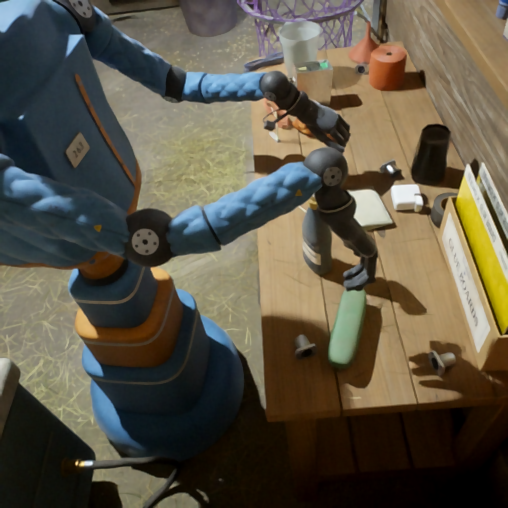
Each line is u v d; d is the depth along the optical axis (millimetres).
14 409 1151
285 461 1671
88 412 1862
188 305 1582
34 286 2306
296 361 974
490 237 869
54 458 1315
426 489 1571
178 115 3146
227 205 732
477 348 925
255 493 1614
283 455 1685
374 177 1307
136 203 1115
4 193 685
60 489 1331
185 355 1476
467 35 813
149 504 1606
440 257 1108
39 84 827
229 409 1702
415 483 1586
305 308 1054
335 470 1395
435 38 1443
